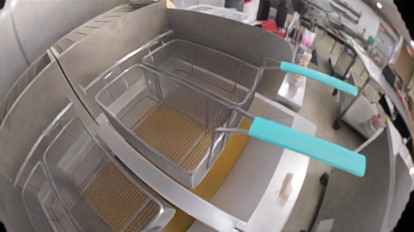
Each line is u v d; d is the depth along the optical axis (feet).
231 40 1.391
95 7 1.484
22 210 0.376
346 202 1.804
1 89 0.591
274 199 1.013
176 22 1.573
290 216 3.122
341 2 8.680
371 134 3.508
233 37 1.354
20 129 0.599
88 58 1.053
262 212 0.958
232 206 1.135
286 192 1.035
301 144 0.516
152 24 1.472
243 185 1.258
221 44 1.491
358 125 3.946
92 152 1.350
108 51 1.207
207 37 1.520
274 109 1.599
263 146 1.487
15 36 0.536
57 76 0.842
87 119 1.335
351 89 0.632
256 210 0.973
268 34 1.125
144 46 1.434
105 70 1.290
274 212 0.947
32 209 0.506
